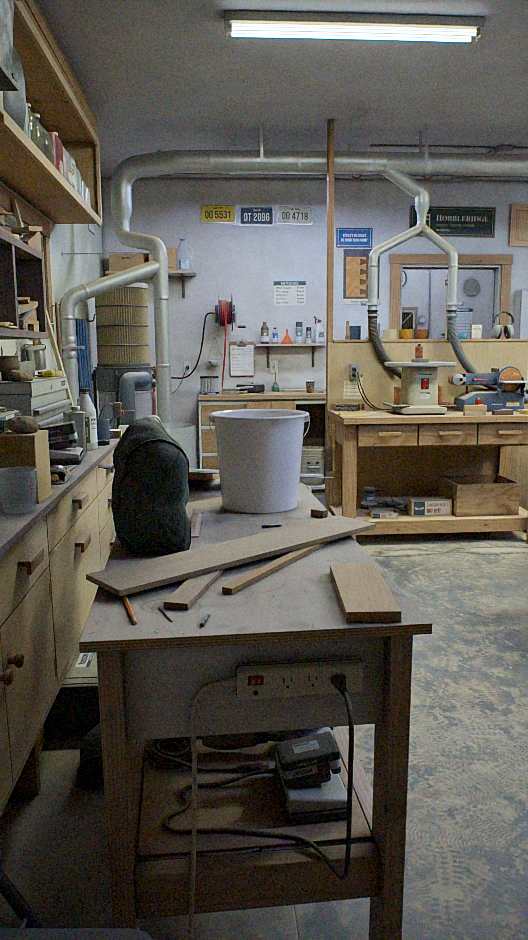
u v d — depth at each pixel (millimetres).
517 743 2283
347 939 1520
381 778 1240
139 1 3061
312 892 1255
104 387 5298
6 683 1452
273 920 1575
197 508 1975
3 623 1524
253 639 1100
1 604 1505
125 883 1181
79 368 5012
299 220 6378
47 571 1912
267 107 4452
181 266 6197
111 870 1174
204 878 1225
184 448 6674
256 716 1193
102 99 4270
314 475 2454
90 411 2784
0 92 2359
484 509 4696
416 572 4071
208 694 1177
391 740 1191
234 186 6298
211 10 3155
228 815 1363
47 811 1963
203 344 6520
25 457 1796
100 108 4429
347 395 4992
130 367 5243
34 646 1761
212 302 6460
